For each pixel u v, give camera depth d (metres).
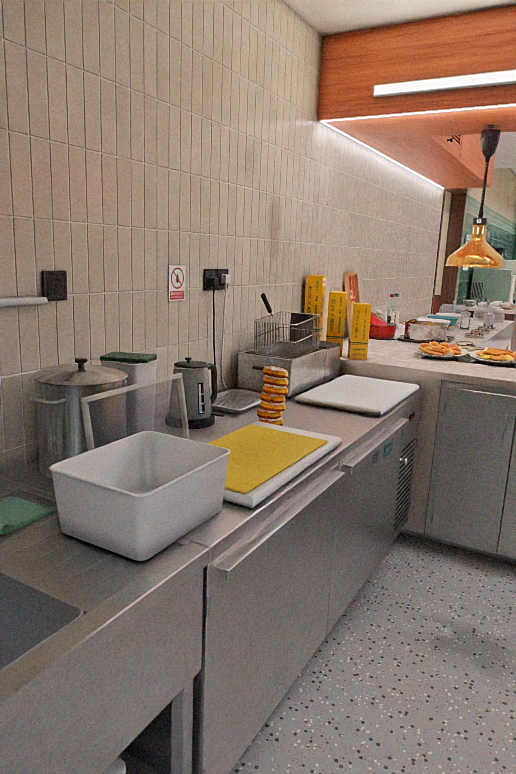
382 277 4.315
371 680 1.970
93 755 0.984
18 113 1.481
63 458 1.494
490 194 8.024
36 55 1.502
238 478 1.480
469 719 1.818
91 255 1.766
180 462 1.436
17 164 1.499
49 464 1.514
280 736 1.725
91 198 1.734
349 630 2.230
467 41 2.580
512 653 2.135
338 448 1.862
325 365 2.757
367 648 2.131
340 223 3.455
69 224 1.677
